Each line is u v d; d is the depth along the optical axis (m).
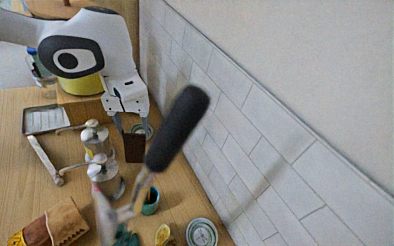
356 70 0.232
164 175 0.680
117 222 0.209
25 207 0.530
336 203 0.281
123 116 0.838
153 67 0.850
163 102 0.837
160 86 0.825
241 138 0.435
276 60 0.322
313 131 0.287
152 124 0.839
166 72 0.732
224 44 0.425
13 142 0.653
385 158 0.228
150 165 0.165
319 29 0.256
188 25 0.522
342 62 0.242
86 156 0.664
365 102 0.231
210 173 0.603
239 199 0.495
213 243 0.544
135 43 0.965
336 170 0.270
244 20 0.361
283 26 0.298
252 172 0.427
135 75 0.458
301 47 0.281
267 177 0.390
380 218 0.240
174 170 0.702
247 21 0.356
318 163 0.290
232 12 0.383
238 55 0.396
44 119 0.738
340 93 0.251
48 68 0.365
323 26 0.251
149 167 0.166
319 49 0.261
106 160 0.490
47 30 0.367
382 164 0.232
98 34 0.371
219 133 0.508
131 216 0.223
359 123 0.241
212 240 0.553
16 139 0.663
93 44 0.369
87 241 0.502
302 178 0.320
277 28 0.307
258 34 0.341
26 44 0.418
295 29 0.283
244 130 0.420
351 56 0.233
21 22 0.395
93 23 0.361
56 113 0.769
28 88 0.841
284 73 0.314
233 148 0.469
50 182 0.586
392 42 0.203
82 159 0.658
